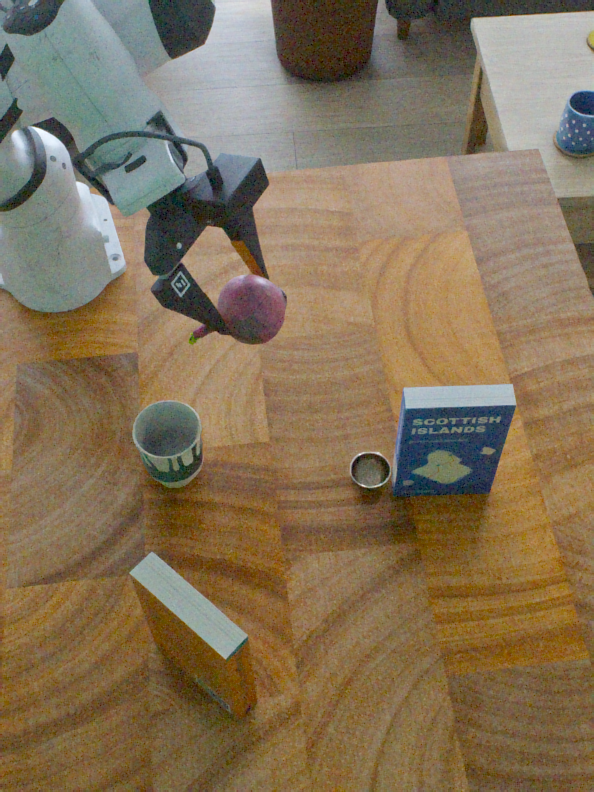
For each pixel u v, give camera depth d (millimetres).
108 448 1270
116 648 1124
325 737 1067
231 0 2967
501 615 1142
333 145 2614
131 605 1152
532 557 1182
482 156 1563
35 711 1085
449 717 1078
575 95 1937
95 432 1284
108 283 1424
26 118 1150
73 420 1294
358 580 1167
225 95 2728
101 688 1099
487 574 1170
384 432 1281
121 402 1310
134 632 1134
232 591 1161
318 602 1153
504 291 1410
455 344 1359
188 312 983
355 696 1092
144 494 1233
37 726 1076
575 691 1093
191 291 981
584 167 1950
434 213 1495
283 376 1331
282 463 1256
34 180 1215
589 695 1090
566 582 1164
